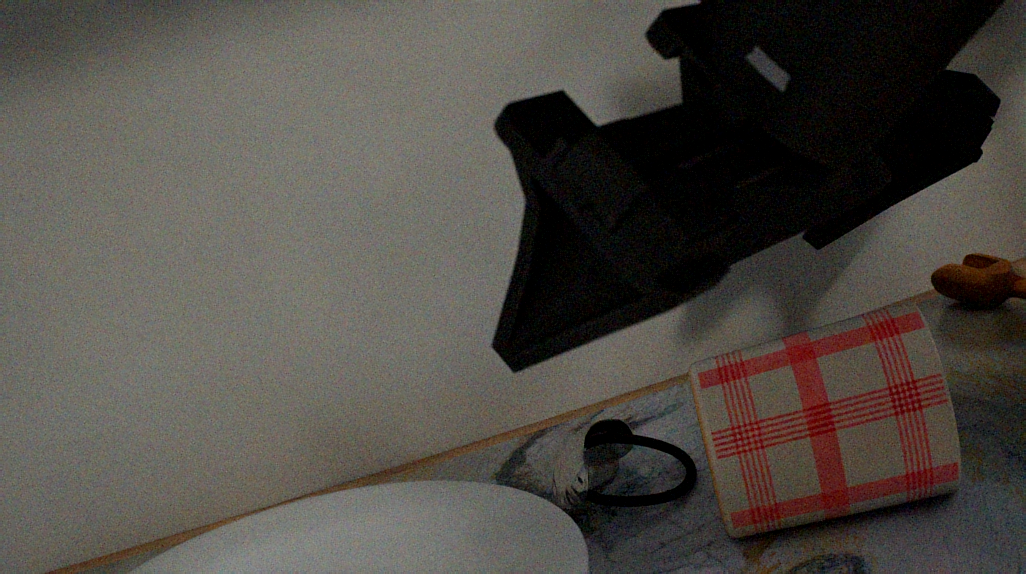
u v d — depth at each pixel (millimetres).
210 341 691
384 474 717
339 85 686
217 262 685
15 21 636
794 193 393
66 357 672
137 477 693
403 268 712
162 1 654
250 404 703
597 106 724
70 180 658
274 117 680
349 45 683
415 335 720
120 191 665
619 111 728
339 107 688
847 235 779
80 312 670
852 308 788
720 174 309
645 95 730
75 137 655
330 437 717
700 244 293
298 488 718
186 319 686
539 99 316
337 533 589
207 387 695
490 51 703
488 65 704
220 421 700
